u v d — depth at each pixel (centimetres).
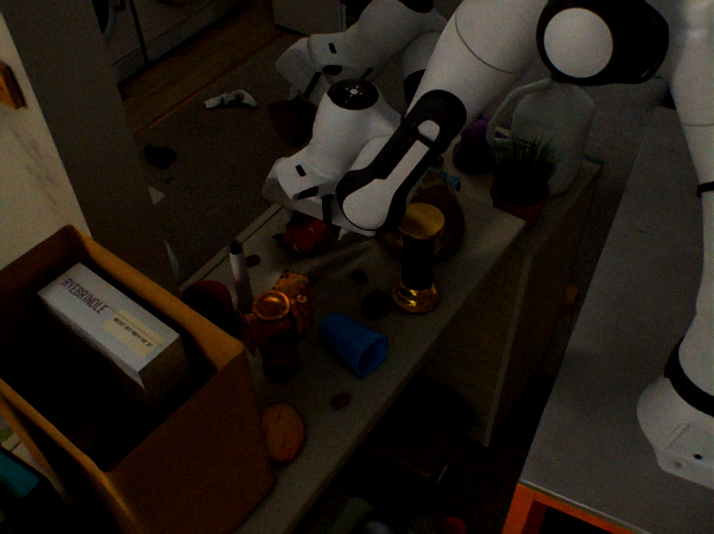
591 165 162.8
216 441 83.9
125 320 88.2
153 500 78.8
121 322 88.0
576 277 248.6
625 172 283.5
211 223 270.1
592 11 67.5
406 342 119.6
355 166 101.2
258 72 334.9
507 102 145.0
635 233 129.5
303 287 122.4
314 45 120.2
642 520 95.2
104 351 87.5
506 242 134.0
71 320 88.6
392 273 129.6
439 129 88.5
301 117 130.4
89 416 104.5
